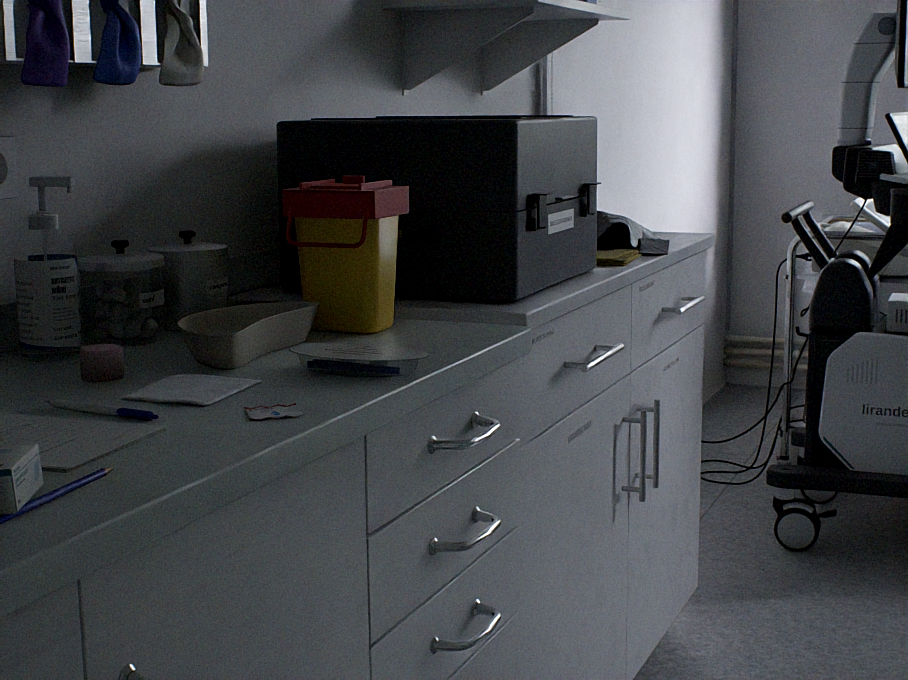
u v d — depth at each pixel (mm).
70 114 1708
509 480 1752
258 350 1542
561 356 2067
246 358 1500
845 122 3543
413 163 1948
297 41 2222
